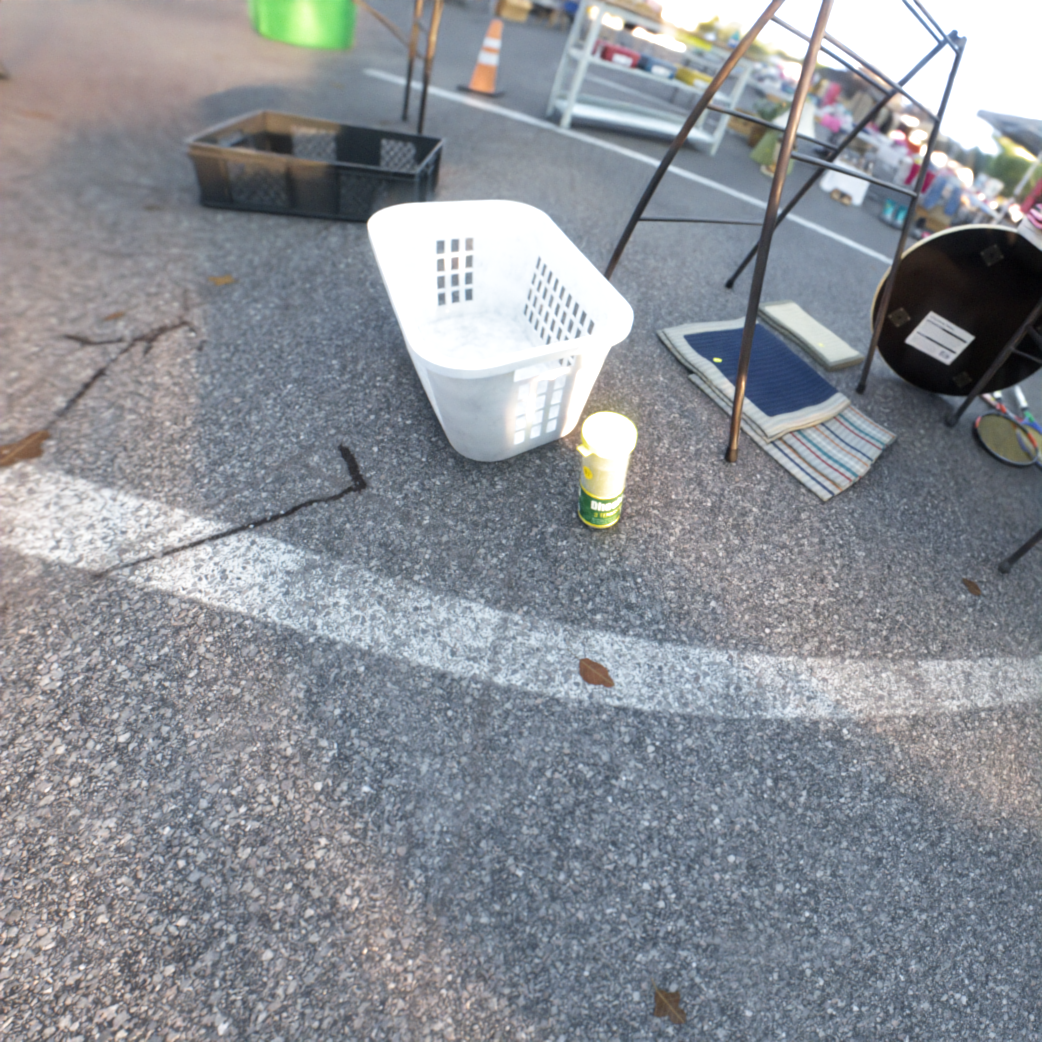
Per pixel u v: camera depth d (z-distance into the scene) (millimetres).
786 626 754
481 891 243
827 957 362
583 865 325
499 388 534
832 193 3813
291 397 419
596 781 410
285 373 428
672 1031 229
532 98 2152
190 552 223
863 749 642
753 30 669
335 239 646
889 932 417
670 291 1346
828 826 516
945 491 1335
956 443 1589
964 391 1789
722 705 587
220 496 277
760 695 632
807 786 552
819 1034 279
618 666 543
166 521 215
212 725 167
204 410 302
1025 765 747
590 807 382
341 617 327
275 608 271
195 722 157
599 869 331
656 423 933
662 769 470
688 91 5627
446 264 689
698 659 623
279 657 248
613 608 602
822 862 469
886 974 366
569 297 1053
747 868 420
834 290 2078
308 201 600
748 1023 265
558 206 1353
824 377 1455
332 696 269
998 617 1045
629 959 270
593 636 552
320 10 1043
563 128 1960
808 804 530
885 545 1041
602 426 601
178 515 228
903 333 1565
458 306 762
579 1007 210
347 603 342
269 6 857
